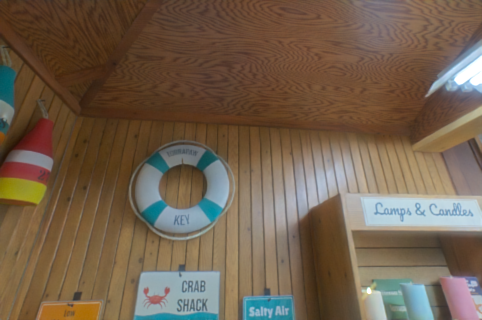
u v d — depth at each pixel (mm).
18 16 710
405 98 1162
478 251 895
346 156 1180
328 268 857
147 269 876
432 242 1041
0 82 634
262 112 1170
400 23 936
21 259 812
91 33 839
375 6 892
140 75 1015
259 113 1173
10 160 698
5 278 756
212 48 959
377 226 772
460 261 957
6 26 706
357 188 1115
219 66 1009
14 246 782
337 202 816
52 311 774
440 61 1049
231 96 1104
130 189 954
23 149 718
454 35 980
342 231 775
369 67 1047
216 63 1000
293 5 875
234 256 930
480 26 955
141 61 977
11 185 670
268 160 1119
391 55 1018
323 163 1154
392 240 1022
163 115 1125
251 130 1174
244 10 877
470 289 867
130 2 810
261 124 1171
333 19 913
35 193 709
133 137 1083
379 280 934
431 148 1212
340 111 1191
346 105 1170
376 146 1232
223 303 861
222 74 1033
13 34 730
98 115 1085
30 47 793
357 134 1243
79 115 1080
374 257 984
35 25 747
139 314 801
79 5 752
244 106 1143
